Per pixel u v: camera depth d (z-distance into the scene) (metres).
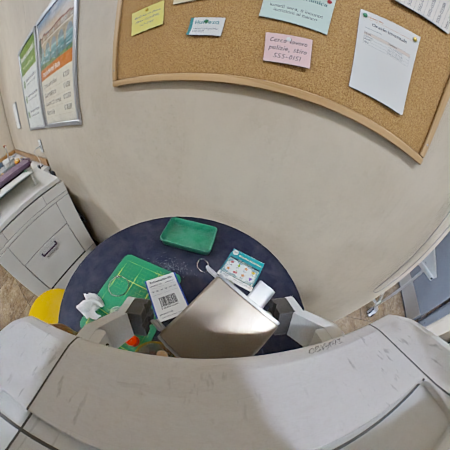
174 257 0.449
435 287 0.783
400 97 0.156
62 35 0.222
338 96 0.241
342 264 0.530
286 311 0.081
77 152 0.692
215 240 0.510
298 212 0.479
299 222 0.500
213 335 0.075
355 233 0.435
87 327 0.057
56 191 0.690
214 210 0.603
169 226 0.507
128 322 0.076
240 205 0.547
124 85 0.390
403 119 0.184
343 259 0.514
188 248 0.451
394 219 0.342
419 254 0.340
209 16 0.198
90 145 0.622
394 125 0.208
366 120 0.237
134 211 0.808
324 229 0.477
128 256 0.426
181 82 0.350
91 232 1.351
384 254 0.423
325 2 0.094
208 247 0.482
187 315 0.080
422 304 0.897
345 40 0.143
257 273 0.440
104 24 0.221
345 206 0.402
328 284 0.625
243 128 0.387
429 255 0.683
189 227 0.528
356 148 0.300
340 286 0.604
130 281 0.376
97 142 0.594
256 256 0.483
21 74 0.372
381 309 1.245
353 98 0.227
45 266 0.702
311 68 0.226
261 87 0.292
